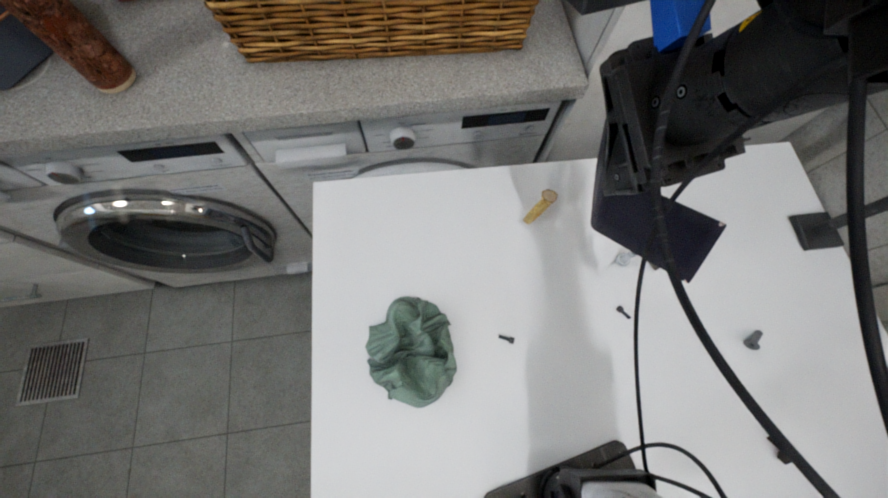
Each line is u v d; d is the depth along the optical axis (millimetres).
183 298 1357
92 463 1174
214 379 1265
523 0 520
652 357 528
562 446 487
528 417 498
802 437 497
